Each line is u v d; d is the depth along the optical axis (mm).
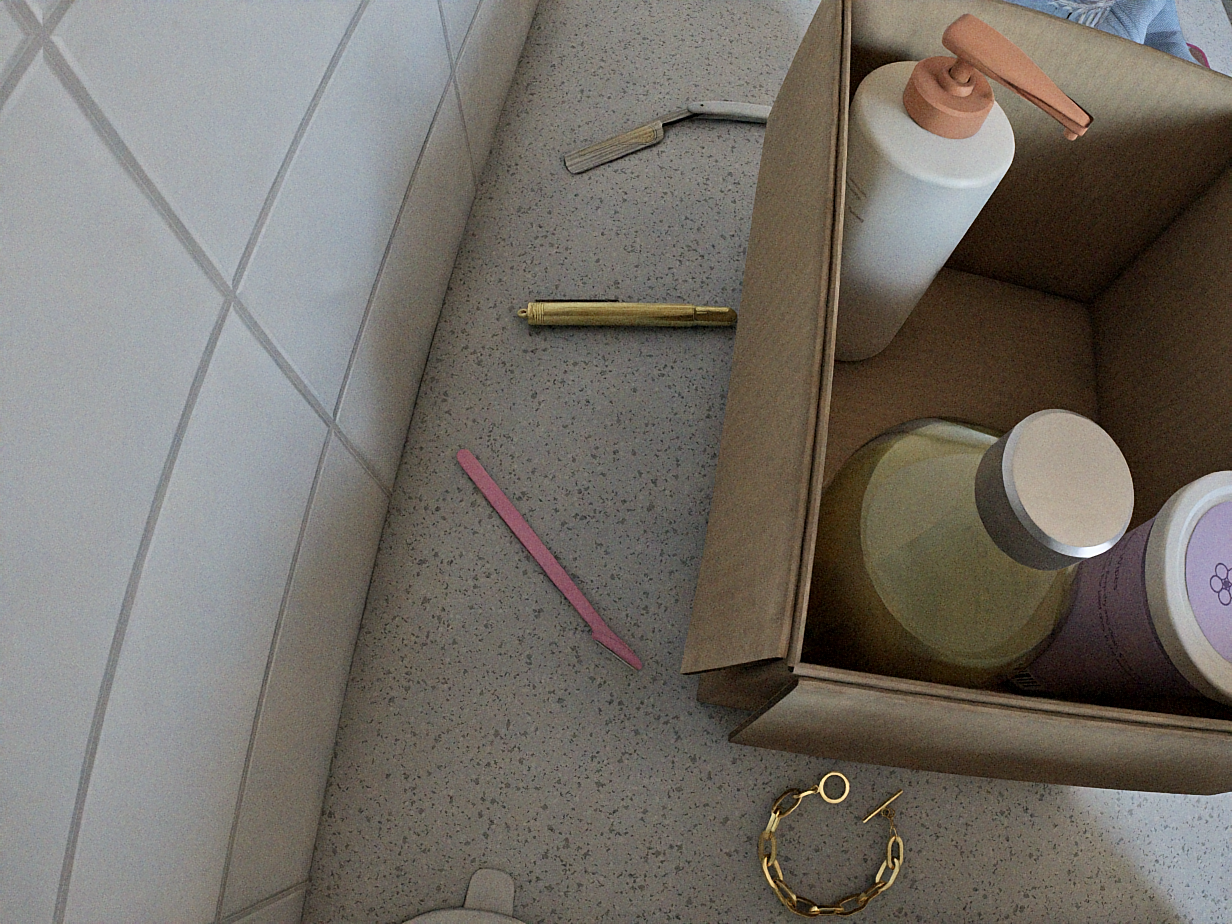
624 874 341
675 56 509
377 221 315
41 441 143
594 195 466
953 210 290
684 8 527
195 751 223
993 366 426
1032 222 389
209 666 229
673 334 434
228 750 246
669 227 458
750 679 236
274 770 287
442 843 345
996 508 158
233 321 216
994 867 340
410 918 333
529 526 394
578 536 396
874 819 349
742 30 520
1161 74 278
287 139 225
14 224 124
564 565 391
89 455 160
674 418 417
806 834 347
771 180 322
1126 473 153
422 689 369
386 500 392
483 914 328
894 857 339
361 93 271
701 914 335
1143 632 233
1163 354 357
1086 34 273
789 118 311
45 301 137
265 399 245
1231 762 200
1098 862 338
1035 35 282
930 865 341
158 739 201
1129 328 393
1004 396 420
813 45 293
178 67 163
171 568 202
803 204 262
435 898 336
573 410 418
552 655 376
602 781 356
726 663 230
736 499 266
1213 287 318
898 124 279
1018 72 238
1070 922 329
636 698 369
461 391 422
